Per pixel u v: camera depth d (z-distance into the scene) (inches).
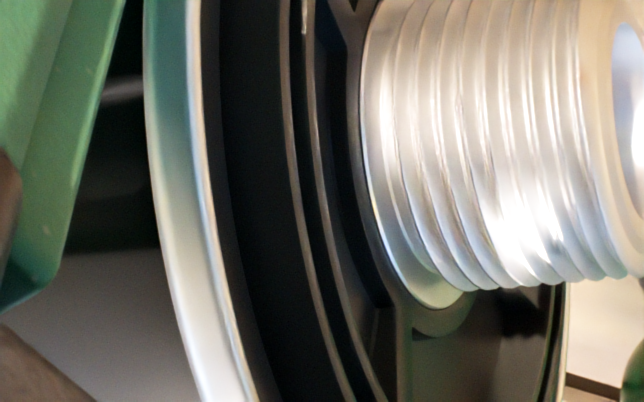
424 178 4.08
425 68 4.14
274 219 3.43
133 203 3.33
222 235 3.34
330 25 3.99
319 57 4.05
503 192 4.01
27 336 3.51
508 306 5.32
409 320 4.29
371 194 4.11
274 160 3.41
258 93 3.43
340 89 4.04
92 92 2.10
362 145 4.09
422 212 4.16
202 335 3.23
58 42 2.02
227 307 3.20
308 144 3.53
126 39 3.32
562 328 5.41
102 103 3.36
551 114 3.95
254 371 3.41
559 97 3.90
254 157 3.43
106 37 2.22
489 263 4.23
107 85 3.33
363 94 4.12
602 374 9.72
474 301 5.05
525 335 5.25
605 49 3.99
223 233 3.34
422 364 4.54
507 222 4.05
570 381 10.07
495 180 4.00
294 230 3.42
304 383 3.57
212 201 3.19
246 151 3.44
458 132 4.06
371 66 4.18
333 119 4.03
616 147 3.99
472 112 4.04
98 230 3.38
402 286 4.27
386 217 4.17
